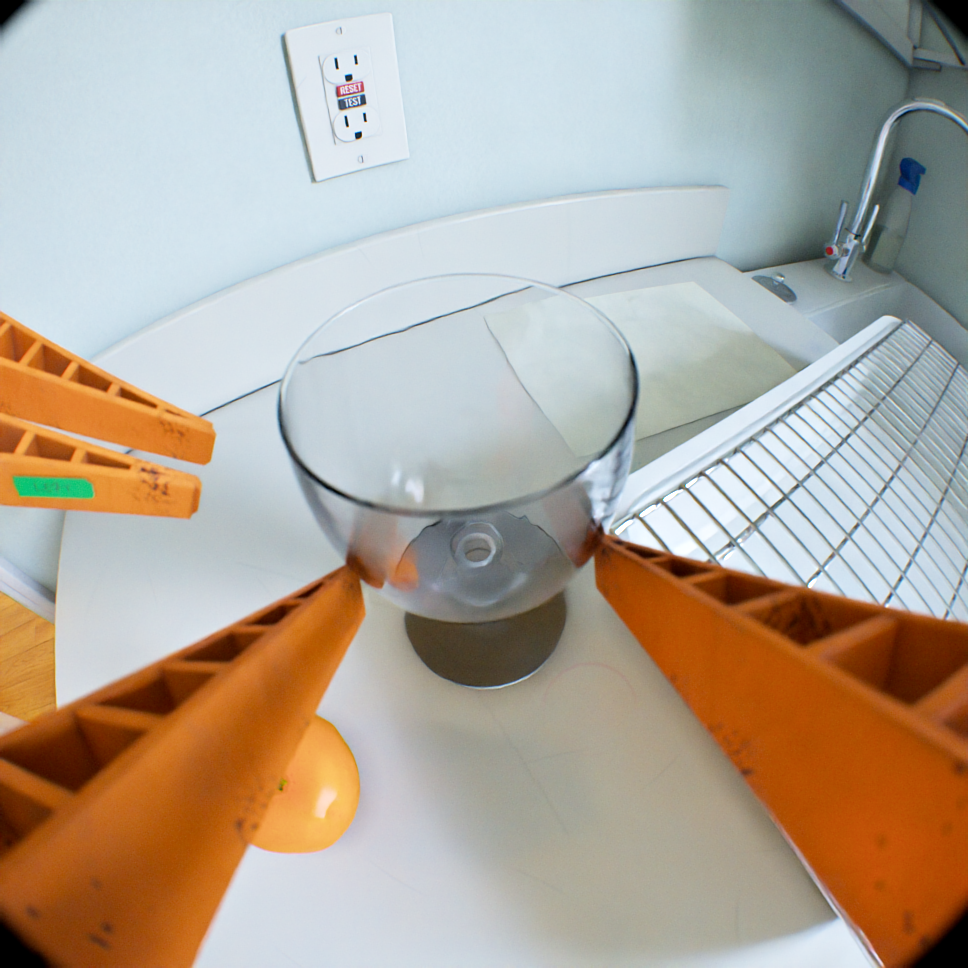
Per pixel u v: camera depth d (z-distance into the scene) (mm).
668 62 259
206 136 190
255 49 161
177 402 301
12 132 102
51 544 327
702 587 66
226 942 106
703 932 108
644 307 375
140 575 235
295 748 58
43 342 83
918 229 479
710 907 116
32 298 188
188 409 311
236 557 242
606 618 211
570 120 286
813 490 243
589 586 223
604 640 204
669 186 367
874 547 213
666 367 322
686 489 161
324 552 243
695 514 214
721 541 228
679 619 63
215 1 121
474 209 321
